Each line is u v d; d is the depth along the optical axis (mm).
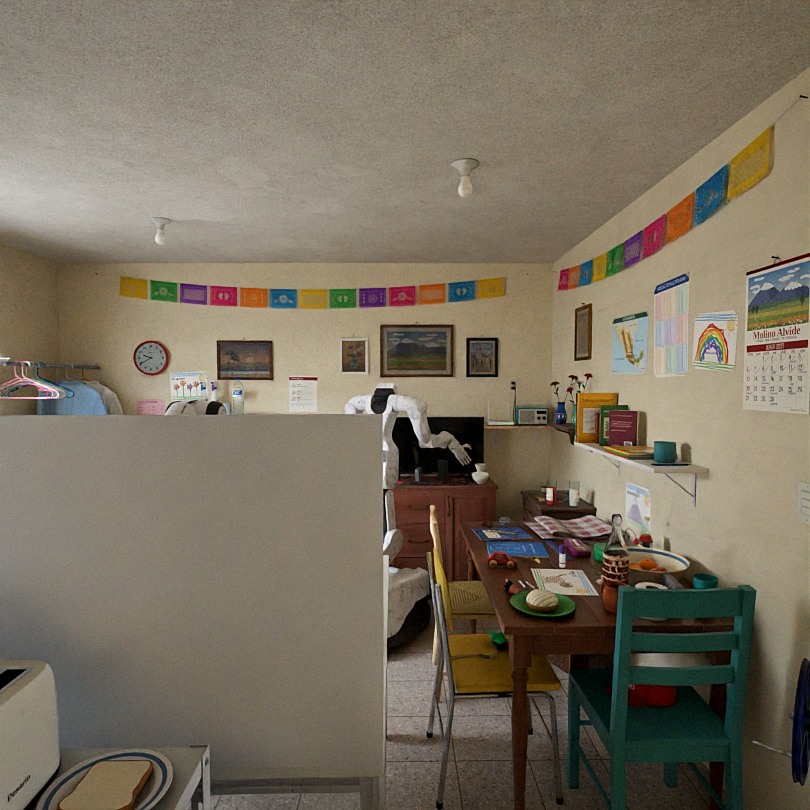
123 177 2399
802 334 1585
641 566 2195
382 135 1995
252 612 1056
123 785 854
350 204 2770
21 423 1029
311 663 1063
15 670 884
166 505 1043
